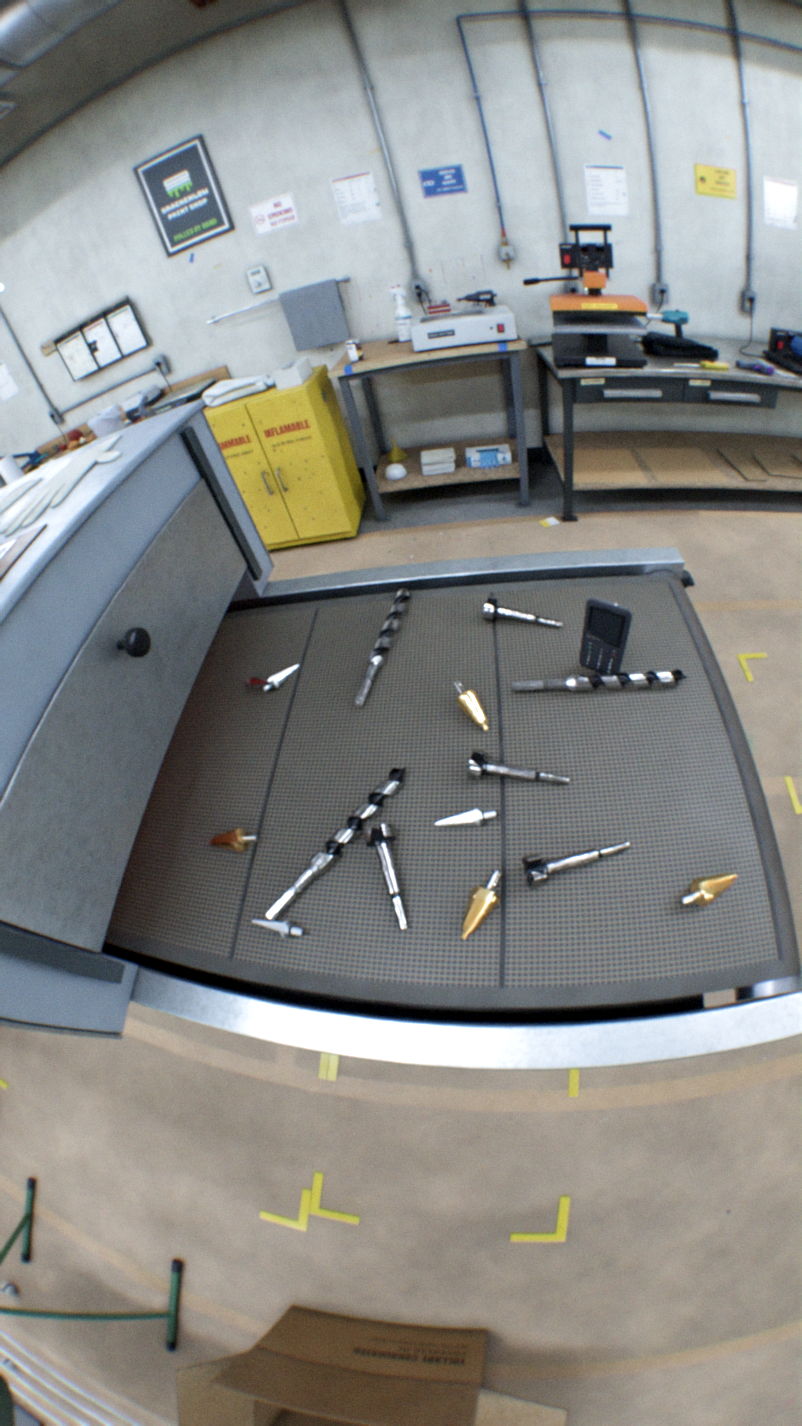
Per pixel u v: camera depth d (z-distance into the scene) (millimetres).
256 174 1437
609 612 507
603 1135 738
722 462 1996
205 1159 843
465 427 2566
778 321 1592
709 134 921
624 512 2173
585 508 2257
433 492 2653
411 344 1953
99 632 455
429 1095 908
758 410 2053
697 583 1764
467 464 2356
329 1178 790
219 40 784
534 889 446
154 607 547
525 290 1861
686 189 1207
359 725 630
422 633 712
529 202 1475
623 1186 632
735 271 1468
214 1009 414
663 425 2312
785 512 1937
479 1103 870
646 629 620
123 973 417
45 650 389
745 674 1439
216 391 1907
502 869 467
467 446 2552
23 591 354
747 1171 543
